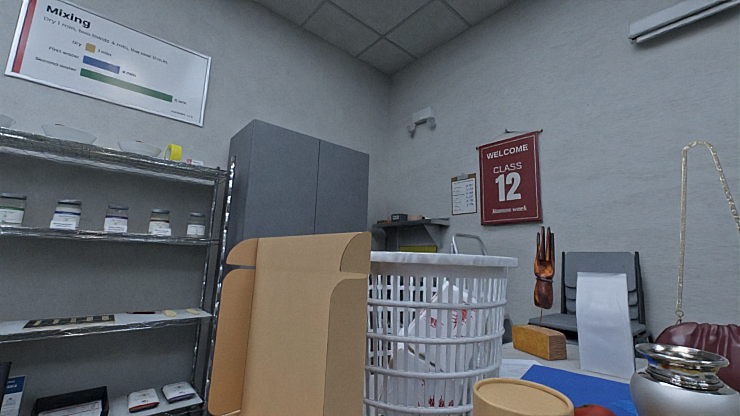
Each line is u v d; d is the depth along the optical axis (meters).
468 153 2.582
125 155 1.643
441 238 2.665
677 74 1.677
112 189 1.814
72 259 1.674
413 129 3.007
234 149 2.152
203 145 2.157
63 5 1.764
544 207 2.083
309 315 0.374
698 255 1.527
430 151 2.892
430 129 2.929
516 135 2.296
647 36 1.727
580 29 2.069
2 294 1.506
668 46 1.721
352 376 0.291
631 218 1.737
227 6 2.377
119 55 1.904
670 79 1.695
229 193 1.873
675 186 1.622
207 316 1.727
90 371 1.671
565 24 2.145
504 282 0.425
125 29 1.939
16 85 1.614
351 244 0.298
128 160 1.715
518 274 2.149
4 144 1.529
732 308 1.426
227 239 1.839
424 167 2.920
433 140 2.884
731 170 1.486
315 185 2.148
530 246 2.116
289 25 2.714
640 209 1.713
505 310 2.182
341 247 0.353
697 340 0.697
